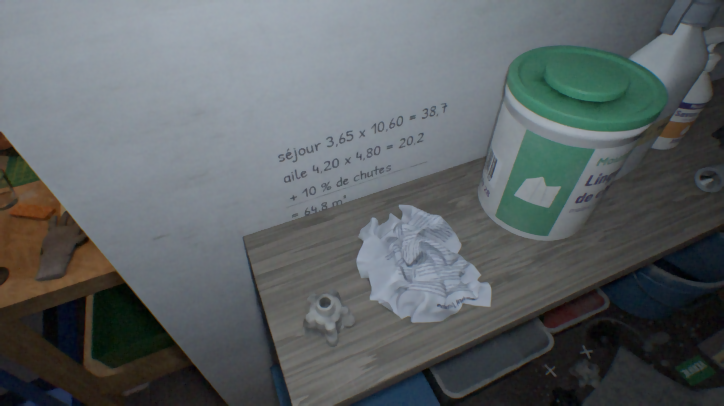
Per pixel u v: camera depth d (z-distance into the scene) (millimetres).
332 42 391
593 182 425
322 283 469
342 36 391
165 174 416
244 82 382
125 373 1461
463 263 450
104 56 320
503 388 835
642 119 365
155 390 1605
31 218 1149
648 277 833
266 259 495
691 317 930
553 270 472
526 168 439
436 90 488
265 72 384
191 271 533
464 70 484
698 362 859
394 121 495
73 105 336
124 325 1587
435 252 449
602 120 364
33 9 283
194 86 366
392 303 444
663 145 604
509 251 492
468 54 470
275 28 359
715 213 524
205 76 363
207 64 357
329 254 497
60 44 303
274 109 416
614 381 836
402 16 402
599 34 538
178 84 359
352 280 471
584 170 411
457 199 555
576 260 481
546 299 446
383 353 410
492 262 482
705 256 898
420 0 398
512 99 422
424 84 474
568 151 399
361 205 553
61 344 1596
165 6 314
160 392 1599
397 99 473
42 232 1116
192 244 500
